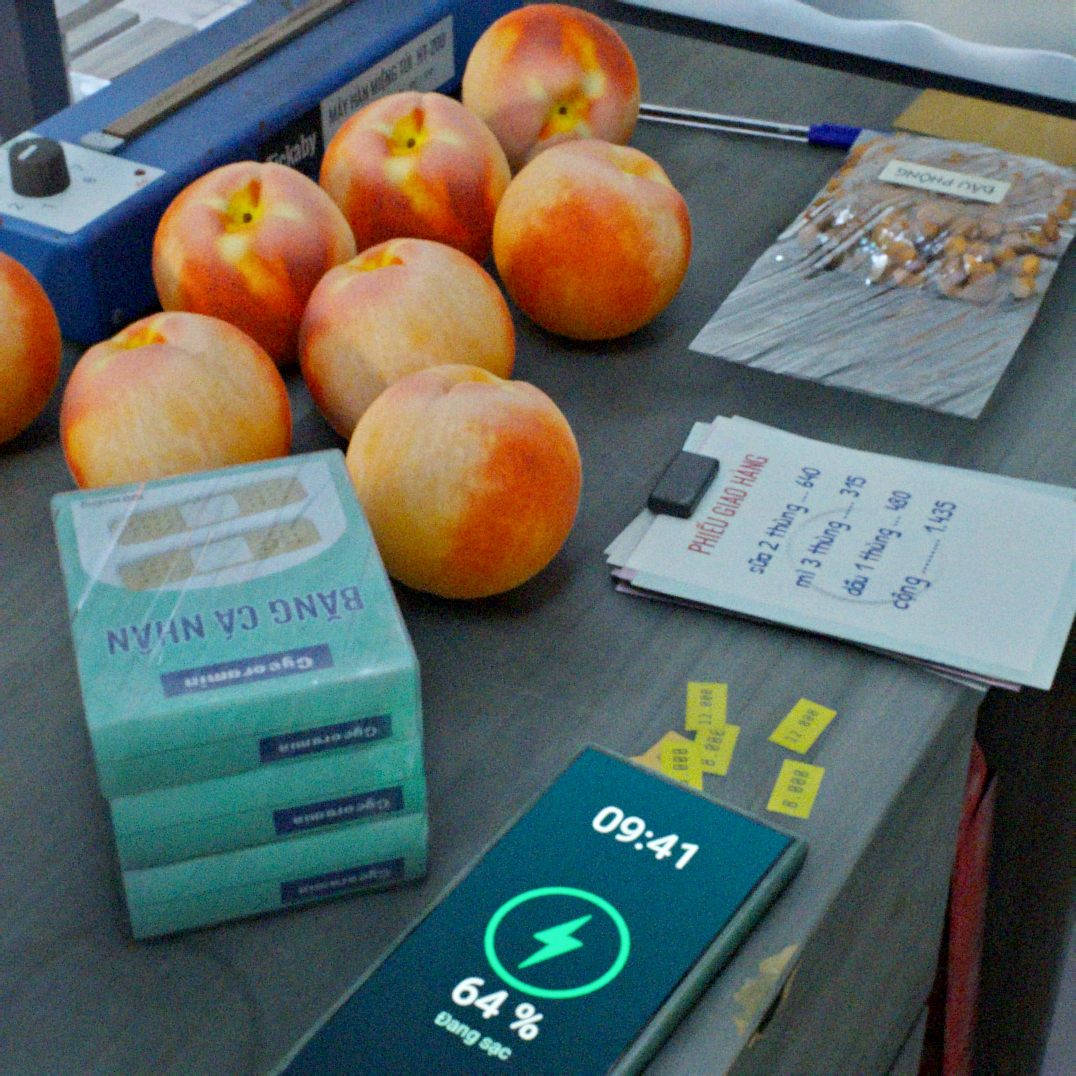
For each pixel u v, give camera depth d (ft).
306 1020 1.772
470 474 2.066
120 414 2.159
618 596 2.228
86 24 9.106
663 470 2.414
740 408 2.516
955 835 2.319
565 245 2.488
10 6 4.933
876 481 2.356
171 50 2.934
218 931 1.853
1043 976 4.029
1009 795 3.822
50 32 5.051
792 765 2.013
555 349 2.627
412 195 2.592
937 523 2.292
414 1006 1.741
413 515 2.086
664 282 2.541
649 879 1.854
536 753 2.033
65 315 2.584
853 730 2.056
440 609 2.213
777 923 1.855
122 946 1.840
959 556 2.244
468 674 2.128
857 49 3.799
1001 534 2.275
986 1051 4.227
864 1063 2.251
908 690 2.103
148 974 1.814
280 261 2.439
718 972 1.810
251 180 2.485
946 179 2.742
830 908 1.877
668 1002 1.745
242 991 1.798
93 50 9.362
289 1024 1.768
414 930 1.809
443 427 2.077
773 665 2.136
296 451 2.451
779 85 3.238
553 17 2.837
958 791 2.257
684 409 2.516
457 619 2.199
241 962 1.824
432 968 1.773
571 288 2.508
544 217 2.498
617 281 2.504
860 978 2.099
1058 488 2.357
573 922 1.814
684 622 2.192
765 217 2.899
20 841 1.944
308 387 2.378
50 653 2.160
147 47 8.909
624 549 2.269
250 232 2.439
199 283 2.448
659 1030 1.727
